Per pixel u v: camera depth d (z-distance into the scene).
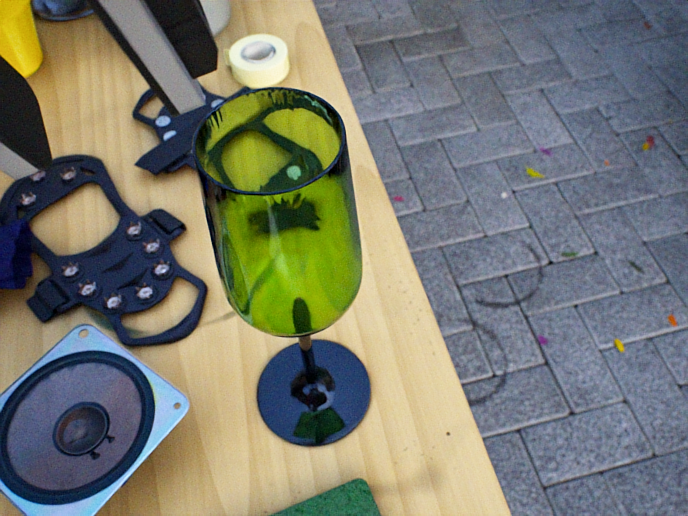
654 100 1.661
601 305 1.302
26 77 0.607
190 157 0.525
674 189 1.480
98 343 0.392
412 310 0.442
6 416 0.365
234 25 0.647
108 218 0.500
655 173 1.511
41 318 0.442
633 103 1.656
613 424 1.154
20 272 0.460
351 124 0.555
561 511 1.069
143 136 0.554
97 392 0.381
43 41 0.641
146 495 0.373
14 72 0.125
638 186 1.488
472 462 0.379
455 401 0.402
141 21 0.098
